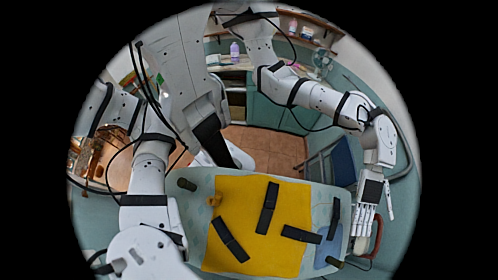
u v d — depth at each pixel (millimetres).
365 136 130
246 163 909
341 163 561
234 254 269
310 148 1224
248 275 253
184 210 320
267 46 144
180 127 248
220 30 390
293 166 1298
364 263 204
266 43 134
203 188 341
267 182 339
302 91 189
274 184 328
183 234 106
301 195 325
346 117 136
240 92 1363
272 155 1347
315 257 254
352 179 434
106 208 306
